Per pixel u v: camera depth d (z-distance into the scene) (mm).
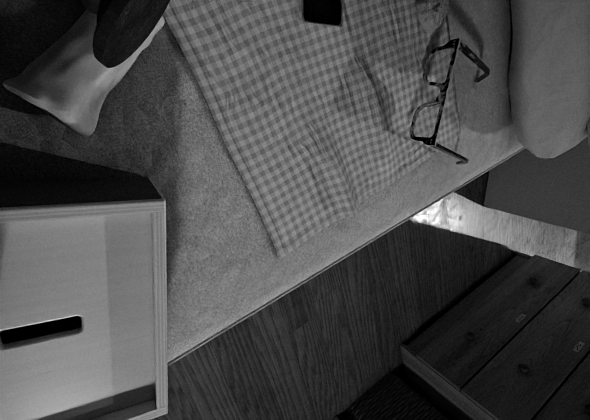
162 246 235
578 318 1405
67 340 229
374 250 1312
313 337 1249
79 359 235
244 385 1137
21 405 223
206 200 340
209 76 313
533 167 1417
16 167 259
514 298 1581
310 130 376
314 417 1350
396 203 483
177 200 326
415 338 1556
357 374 1427
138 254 240
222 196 348
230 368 1093
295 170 382
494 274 1792
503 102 558
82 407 244
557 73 481
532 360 1296
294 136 372
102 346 241
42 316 218
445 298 1639
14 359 216
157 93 297
